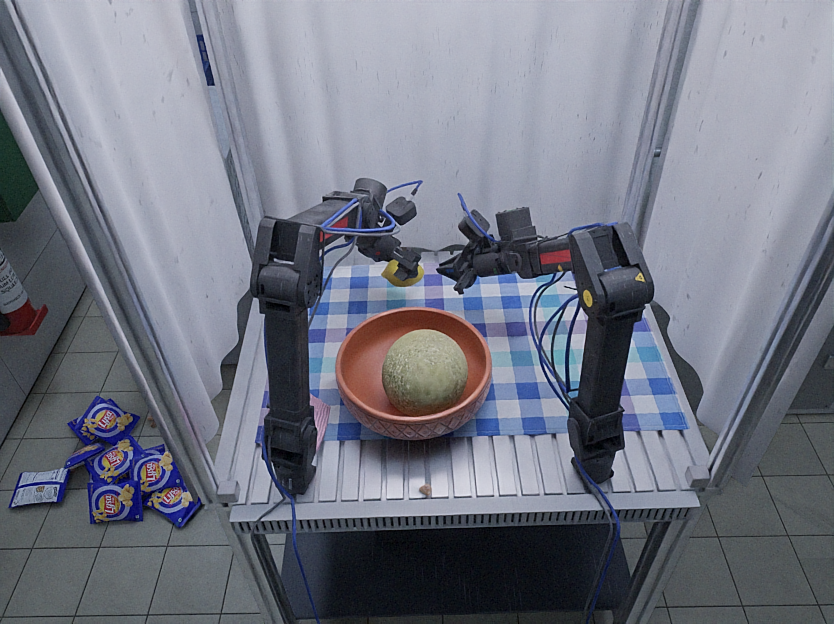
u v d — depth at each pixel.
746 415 0.984
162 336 1.021
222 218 1.359
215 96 2.184
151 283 0.964
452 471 1.158
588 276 0.903
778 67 0.950
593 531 1.713
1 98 0.642
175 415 0.962
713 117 1.158
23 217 2.410
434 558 1.674
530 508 1.105
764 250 0.974
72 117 0.770
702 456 1.163
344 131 1.397
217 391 1.295
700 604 1.807
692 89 1.229
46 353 2.535
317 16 1.245
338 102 1.354
